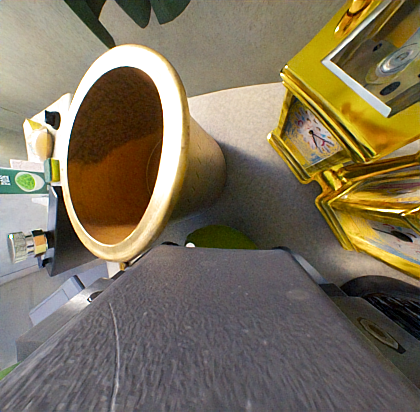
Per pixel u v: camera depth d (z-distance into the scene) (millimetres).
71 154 77
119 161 114
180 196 62
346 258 95
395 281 81
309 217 106
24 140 900
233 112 123
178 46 327
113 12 267
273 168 115
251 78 446
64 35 315
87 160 88
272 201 117
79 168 84
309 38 291
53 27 307
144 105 86
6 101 580
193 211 95
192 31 290
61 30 308
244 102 119
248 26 275
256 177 120
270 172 116
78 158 82
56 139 440
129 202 118
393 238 54
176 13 197
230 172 129
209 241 86
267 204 119
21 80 459
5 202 853
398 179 54
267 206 119
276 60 354
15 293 955
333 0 246
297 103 55
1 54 390
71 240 94
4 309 933
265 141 115
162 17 216
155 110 94
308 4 247
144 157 139
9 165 856
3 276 871
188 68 412
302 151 85
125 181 122
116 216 96
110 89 66
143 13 229
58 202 75
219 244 83
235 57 359
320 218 103
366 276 89
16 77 451
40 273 1048
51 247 85
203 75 447
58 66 389
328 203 84
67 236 89
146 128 113
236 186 128
